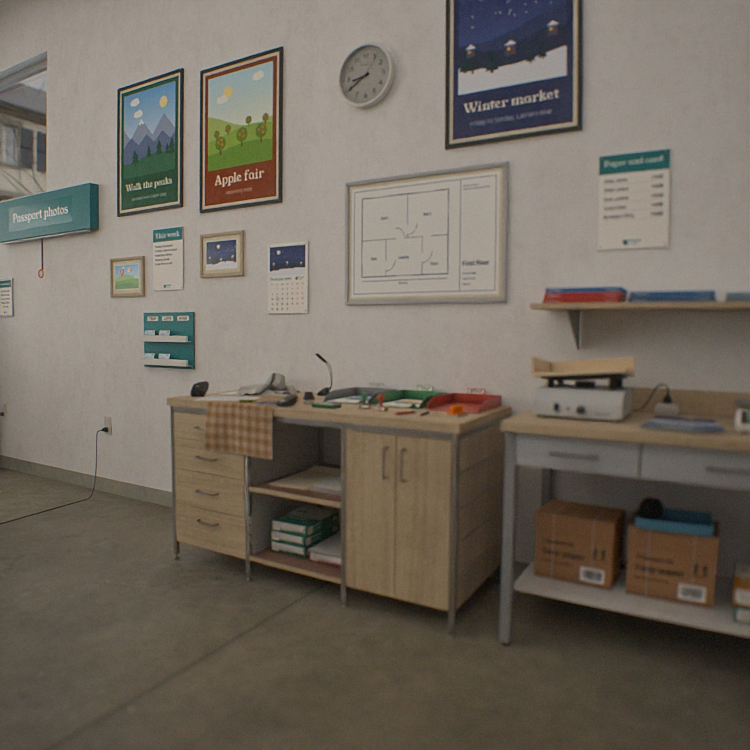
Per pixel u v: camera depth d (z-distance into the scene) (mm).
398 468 2503
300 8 3425
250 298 3722
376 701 1980
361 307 3326
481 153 2936
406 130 3131
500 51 2848
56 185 4680
